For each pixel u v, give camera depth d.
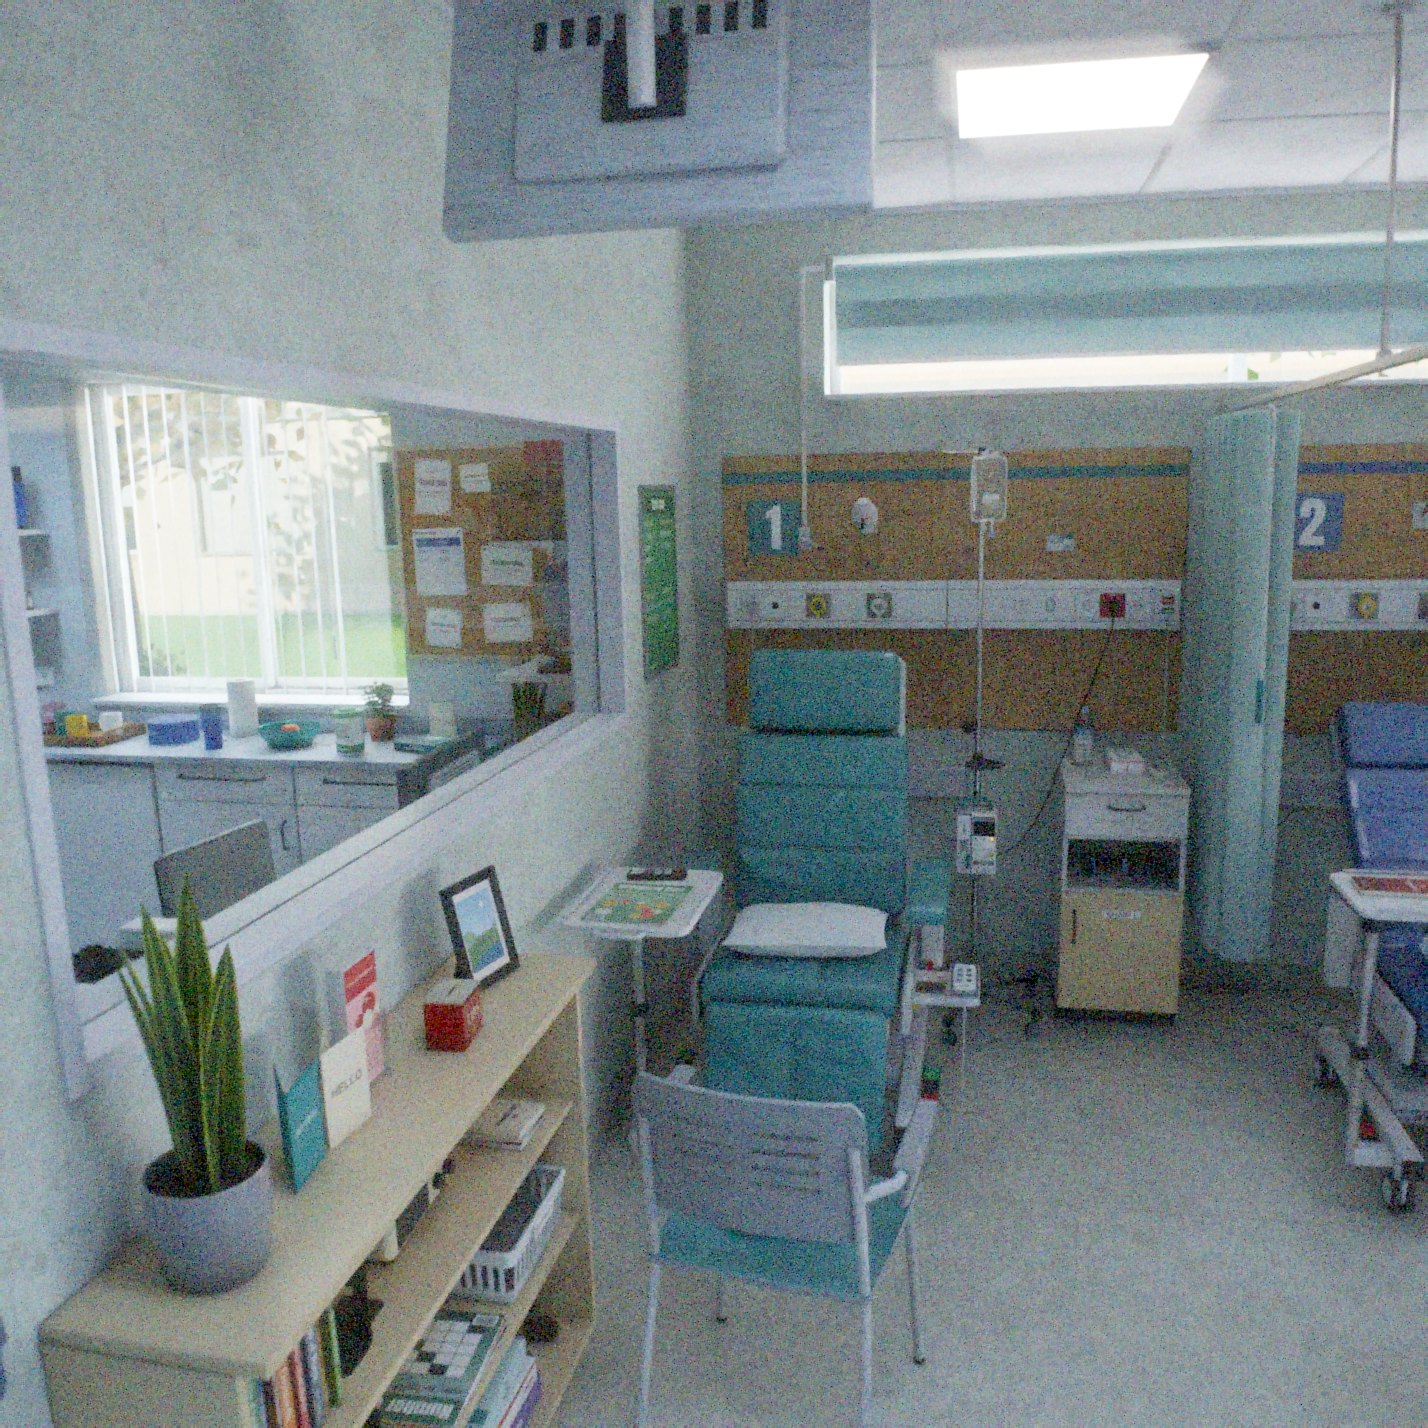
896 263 4.268
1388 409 3.970
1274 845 3.784
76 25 1.374
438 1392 1.988
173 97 1.553
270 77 1.769
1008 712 4.393
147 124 1.505
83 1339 1.331
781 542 4.446
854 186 1.630
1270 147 3.430
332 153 1.951
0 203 1.275
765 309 4.321
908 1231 2.443
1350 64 2.725
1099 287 4.137
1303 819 4.268
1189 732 4.294
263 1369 1.284
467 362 2.498
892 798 3.648
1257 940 3.840
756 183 1.658
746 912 3.533
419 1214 2.014
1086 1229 2.998
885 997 3.206
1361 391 3.977
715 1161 2.083
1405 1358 2.493
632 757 3.769
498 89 1.746
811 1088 3.195
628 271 3.635
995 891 4.543
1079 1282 2.794
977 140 3.351
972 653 4.380
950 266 4.223
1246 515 3.559
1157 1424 2.347
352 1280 1.739
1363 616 4.027
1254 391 4.045
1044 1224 3.025
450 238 1.763
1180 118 3.113
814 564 4.437
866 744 3.669
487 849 2.648
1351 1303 2.676
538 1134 2.342
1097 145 3.410
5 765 1.305
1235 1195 3.117
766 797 3.720
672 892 3.082
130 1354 1.321
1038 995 4.405
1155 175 3.742
